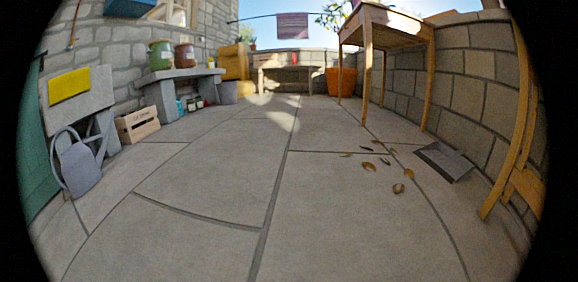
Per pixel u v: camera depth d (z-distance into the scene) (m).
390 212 0.274
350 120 0.923
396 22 0.495
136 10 0.494
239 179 0.415
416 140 0.628
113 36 0.466
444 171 0.358
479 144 0.315
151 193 0.340
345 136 0.677
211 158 0.527
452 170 0.356
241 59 2.084
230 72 2.193
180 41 1.291
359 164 0.460
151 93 0.969
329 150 0.555
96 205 0.236
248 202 0.336
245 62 2.279
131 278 0.118
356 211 0.294
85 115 0.324
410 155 0.492
